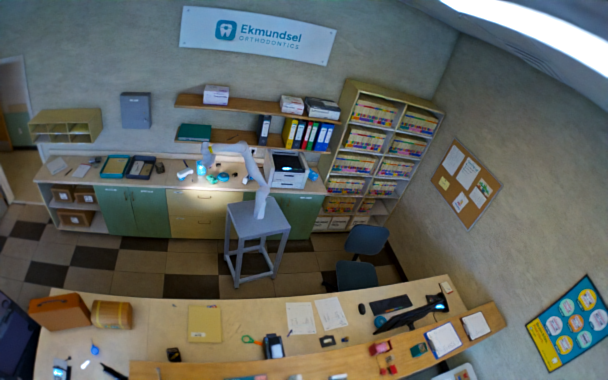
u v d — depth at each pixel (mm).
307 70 2487
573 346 1133
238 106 2361
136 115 2250
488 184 2224
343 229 3760
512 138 1962
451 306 2315
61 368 997
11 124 2828
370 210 3712
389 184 3355
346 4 2103
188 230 2898
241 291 2766
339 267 2734
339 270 2707
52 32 1488
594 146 1195
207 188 2565
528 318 1630
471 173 2431
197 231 2939
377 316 2060
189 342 1570
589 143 1237
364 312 2070
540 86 1620
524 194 1845
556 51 849
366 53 2474
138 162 2555
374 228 2588
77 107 2059
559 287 1412
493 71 2094
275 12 2046
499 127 2097
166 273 2656
